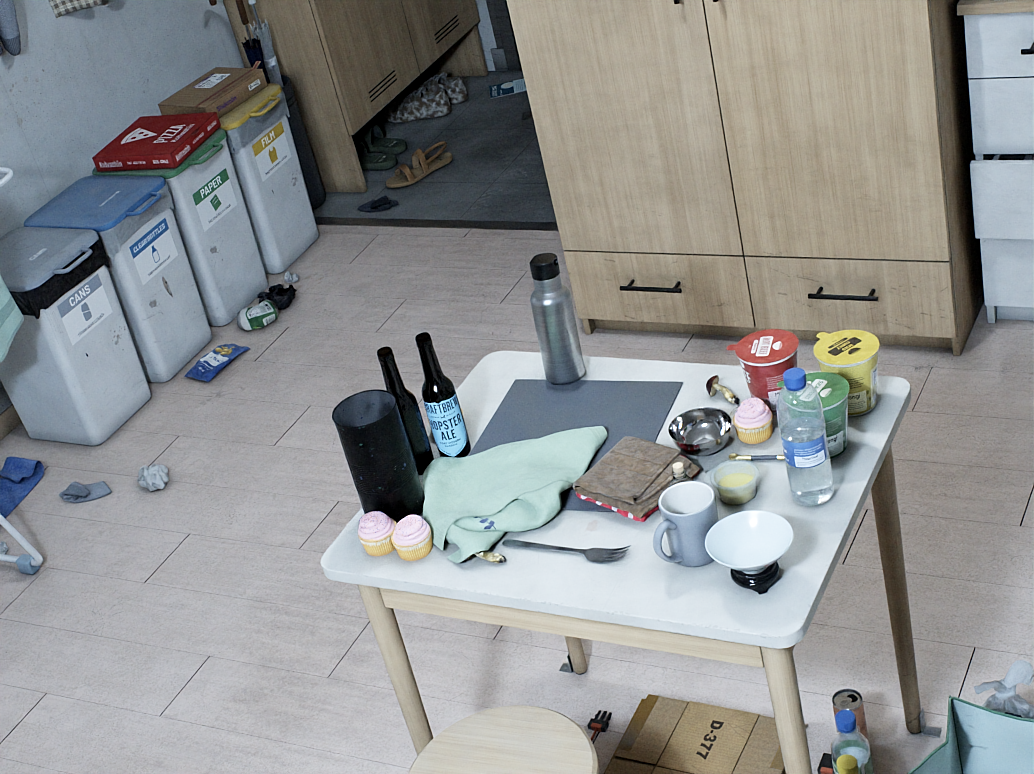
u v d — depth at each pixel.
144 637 3.657
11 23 4.379
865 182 3.709
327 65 5.262
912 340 3.949
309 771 3.176
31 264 4.231
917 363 3.892
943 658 3.056
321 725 3.279
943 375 3.827
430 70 6.263
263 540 3.874
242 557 3.834
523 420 2.710
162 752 3.319
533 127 5.647
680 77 3.768
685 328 4.234
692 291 4.094
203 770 3.247
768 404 2.559
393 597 2.527
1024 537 3.290
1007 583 3.188
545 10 3.828
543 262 2.685
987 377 3.781
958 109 3.700
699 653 2.291
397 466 2.481
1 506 4.264
